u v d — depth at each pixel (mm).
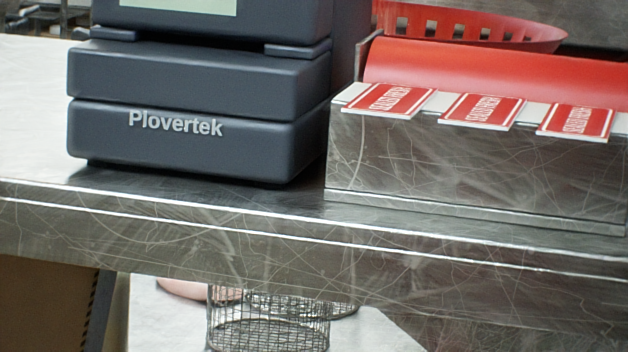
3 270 1148
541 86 794
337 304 2096
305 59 796
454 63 809
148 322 1979
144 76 786
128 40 817
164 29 812
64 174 794
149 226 767
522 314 730
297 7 790
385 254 740
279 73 769
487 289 732
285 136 775
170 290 2099
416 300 741
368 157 767
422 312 742
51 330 1129
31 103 956
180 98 784
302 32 792
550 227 752
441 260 734
